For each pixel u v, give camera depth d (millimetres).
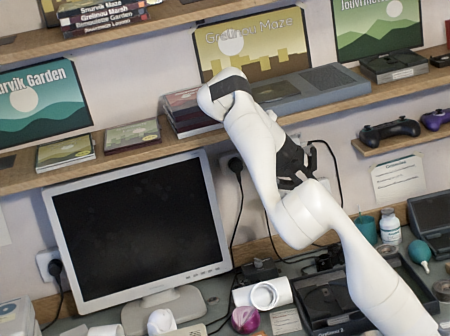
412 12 2058
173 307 2030
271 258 2131
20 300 1944
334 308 1827
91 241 1925
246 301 1915
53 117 1984
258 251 2173
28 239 2080
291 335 1829
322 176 2169
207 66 2009
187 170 1924
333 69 1982
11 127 1974
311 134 2122
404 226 2224
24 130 1982
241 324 1843
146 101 2015
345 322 1809
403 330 1356
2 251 2079
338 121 2124
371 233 2140
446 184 2243
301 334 1825
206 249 2002
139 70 1986
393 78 1872
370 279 1325
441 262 2002
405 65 1882
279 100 1824
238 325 1838
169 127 1903
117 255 1952
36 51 1648
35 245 2089
